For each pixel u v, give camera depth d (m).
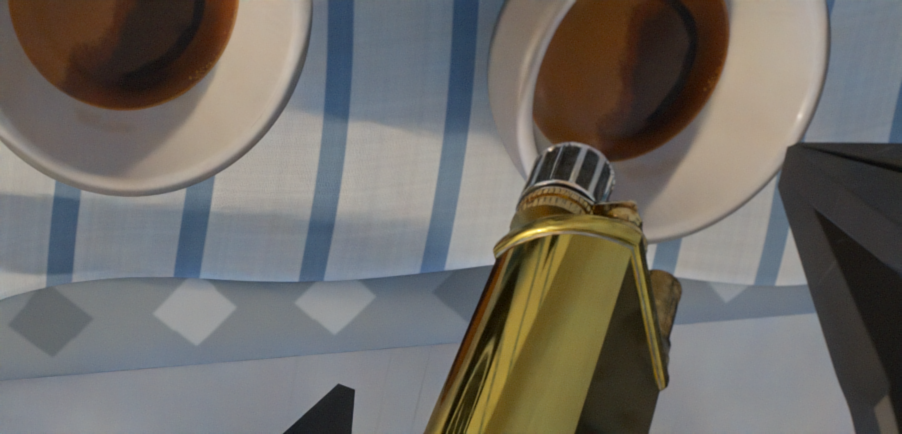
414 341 0.371
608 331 0.116
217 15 0.282
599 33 0.297
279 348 0.365
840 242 0.246
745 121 0.300
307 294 0.355
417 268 0.354
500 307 0.121
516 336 0.116
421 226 0.348
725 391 0.542
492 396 0.111
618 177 0.310
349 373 0.508
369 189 0.340
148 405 0.502
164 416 0.506
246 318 0.356
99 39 0.281
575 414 0.109
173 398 0.502
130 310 0.350
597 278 0.120
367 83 0.325
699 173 0.304
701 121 0.309
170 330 0.355
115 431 0.506
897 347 0.230
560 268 0.121
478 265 0.357
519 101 0.273
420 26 0.320
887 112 0.353
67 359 0.356
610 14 0.295
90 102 0.287
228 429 0.513
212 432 0.513
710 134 0.307
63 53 0.281
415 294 0.361
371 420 0.522
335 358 0.504
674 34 0.300
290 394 0.509
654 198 0.304
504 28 0.285
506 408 0.110
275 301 0.355
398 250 0.351
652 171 0.310
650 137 0.313
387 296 0.360
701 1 0.297
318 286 0.355
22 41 0.277
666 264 0.365
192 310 0.353
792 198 0.259
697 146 0.308
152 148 0.280
